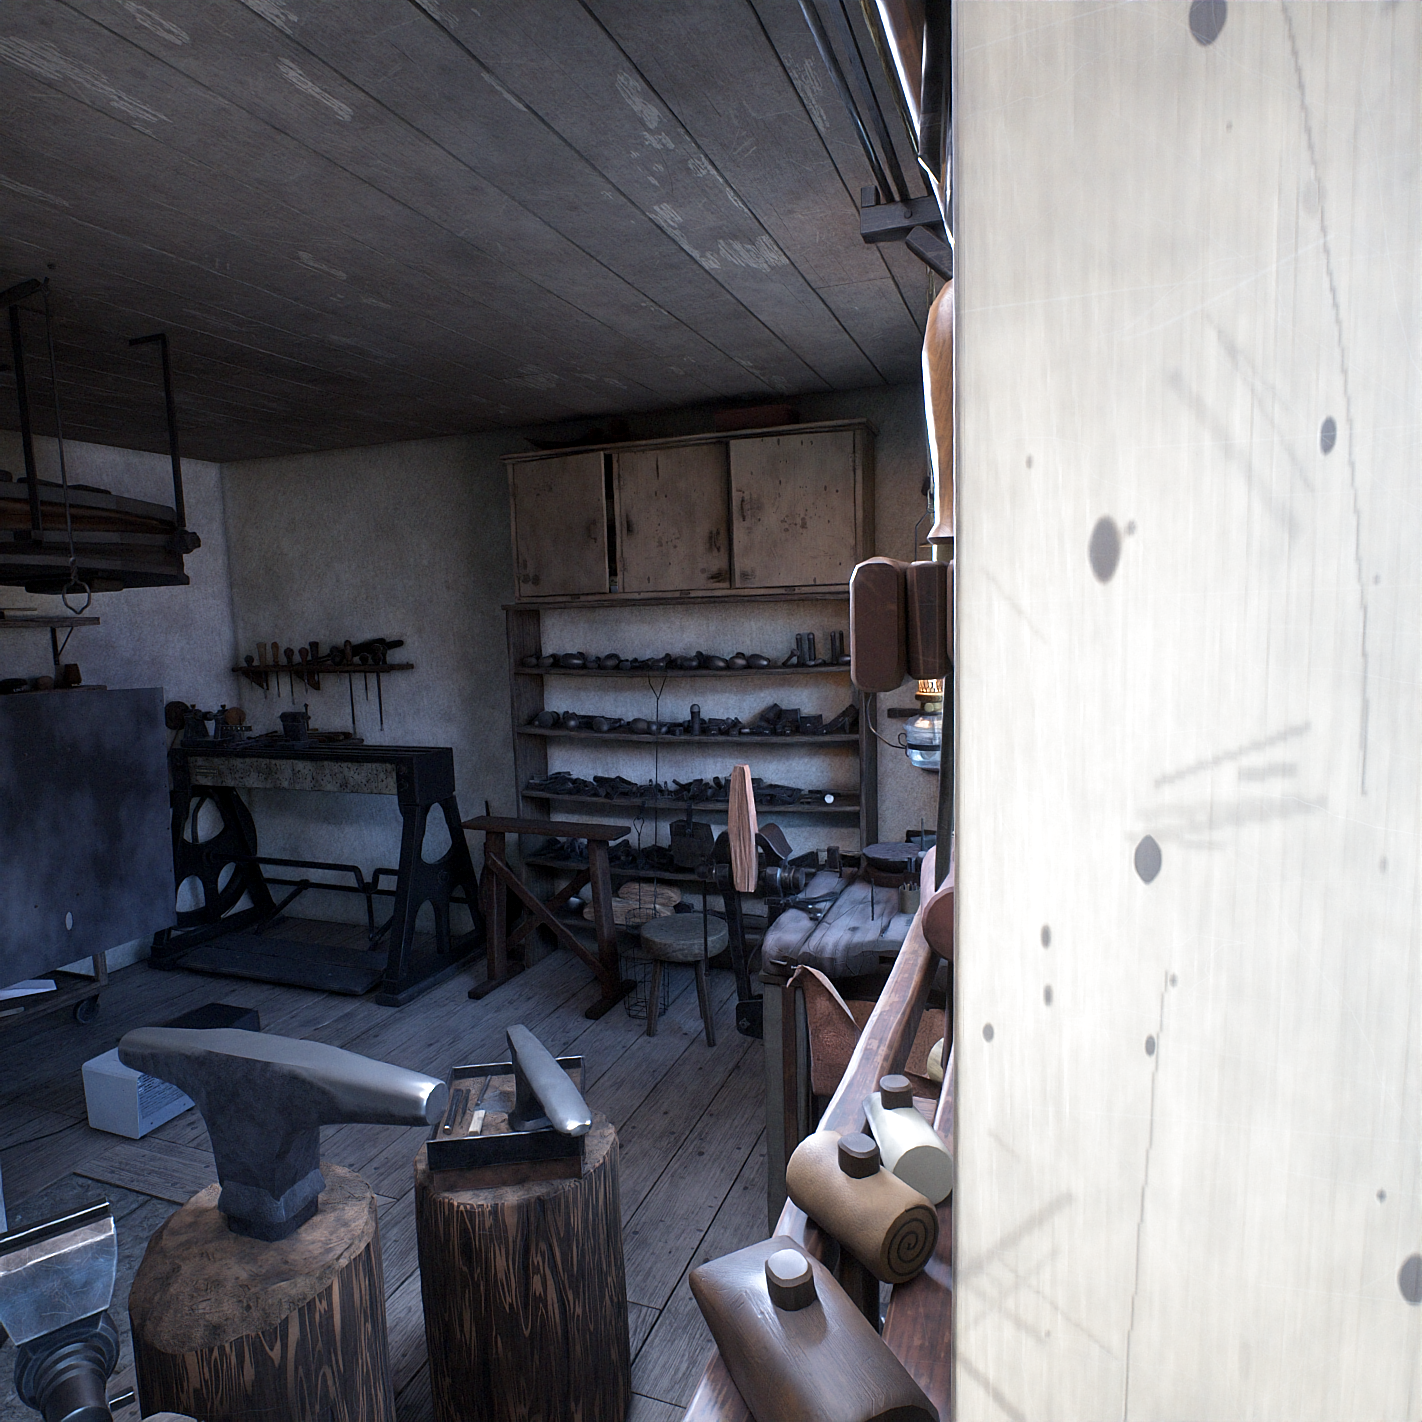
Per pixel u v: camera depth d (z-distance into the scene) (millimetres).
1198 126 202
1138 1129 233
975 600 231
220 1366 1192
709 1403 427
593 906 3703
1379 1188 215
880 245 2152
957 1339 258
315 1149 1361
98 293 2282
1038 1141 242
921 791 3697
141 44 1304
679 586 3684
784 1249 469
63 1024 3699
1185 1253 233
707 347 2957
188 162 1648
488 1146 1591
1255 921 218
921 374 3387
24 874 2255
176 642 4556
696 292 2436
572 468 3724
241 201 1812
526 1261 1580
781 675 3843
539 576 3879
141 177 1696
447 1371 1625
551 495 3795
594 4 1259
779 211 1950
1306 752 210
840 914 2115
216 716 4349
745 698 3912
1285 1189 222
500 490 4205
